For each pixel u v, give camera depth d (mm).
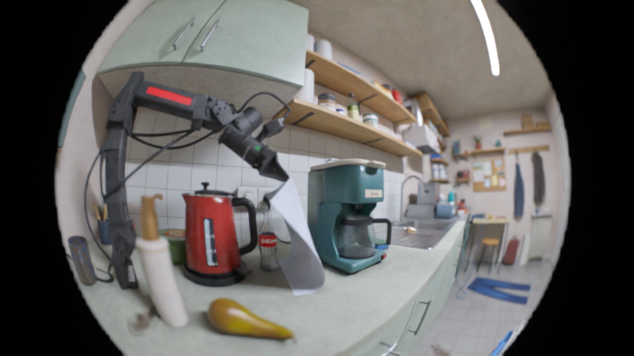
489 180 1557
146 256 123
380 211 1203
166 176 495
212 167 612
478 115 1653
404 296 267
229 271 330
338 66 764
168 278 144
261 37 416
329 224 486
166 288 134
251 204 450
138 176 413
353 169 442
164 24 195
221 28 331
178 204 520
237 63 378
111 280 95
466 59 788
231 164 659
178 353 68
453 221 975
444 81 1273
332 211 479
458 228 754
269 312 239
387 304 252
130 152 385
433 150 1500
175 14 205
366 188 448
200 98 291
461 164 2020
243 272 324
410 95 1766
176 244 350
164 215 479
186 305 188
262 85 483
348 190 442
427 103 1523
